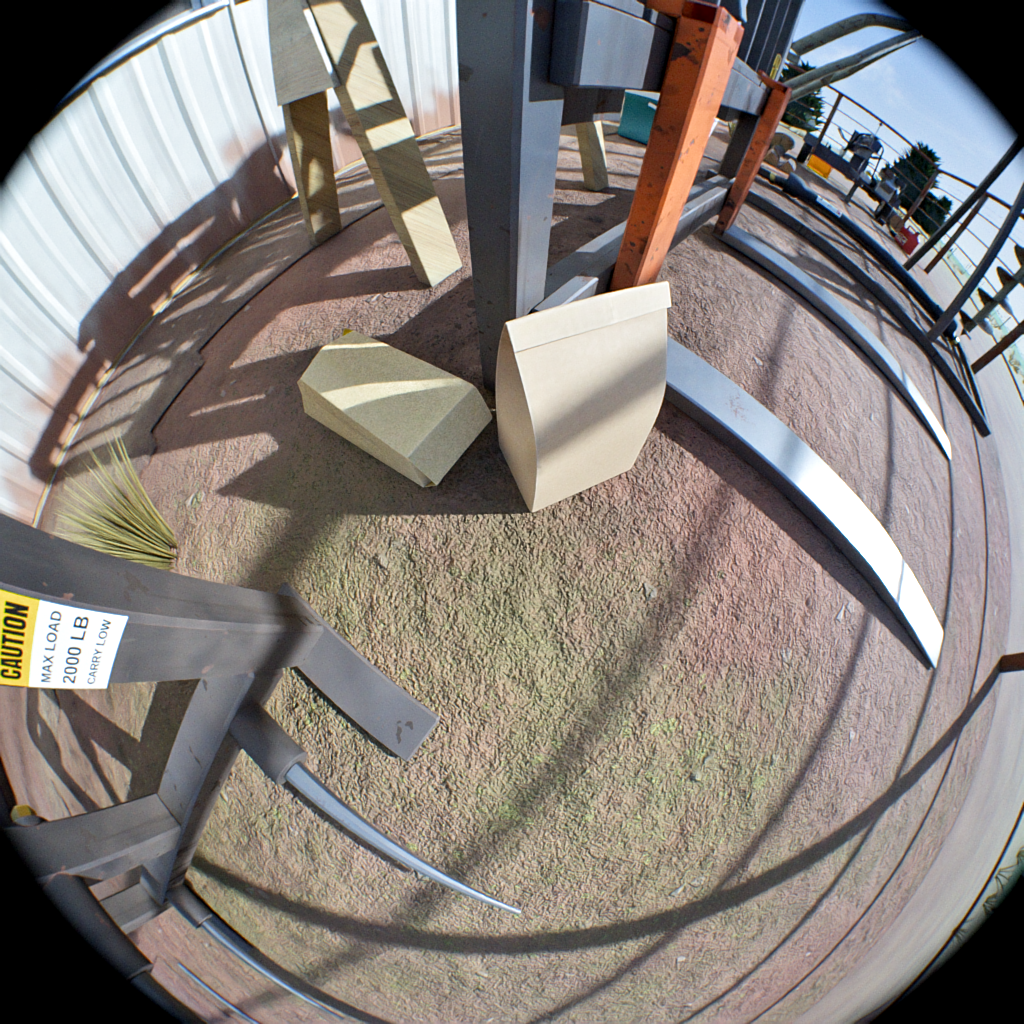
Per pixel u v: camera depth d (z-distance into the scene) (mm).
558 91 133
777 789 341
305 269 630
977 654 374
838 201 1386
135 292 493
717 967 193
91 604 88
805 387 567
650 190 258
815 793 330
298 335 556
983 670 354
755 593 438
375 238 662
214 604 223
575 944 254
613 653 412
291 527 443
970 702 330
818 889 241
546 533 456
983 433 651
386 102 274
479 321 376
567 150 915
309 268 630
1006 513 542
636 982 202
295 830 301
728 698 392
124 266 400
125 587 128
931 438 580
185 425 493
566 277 399
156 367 536
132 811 127
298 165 399
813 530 471
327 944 210
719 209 630
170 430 489
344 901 262
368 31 141
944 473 546
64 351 331
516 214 223
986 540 490
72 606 73
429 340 549
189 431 488
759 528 468
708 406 477
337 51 148
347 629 407
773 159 1299
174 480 456
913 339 753
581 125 578
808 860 278
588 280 371
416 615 418
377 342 458
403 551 441
